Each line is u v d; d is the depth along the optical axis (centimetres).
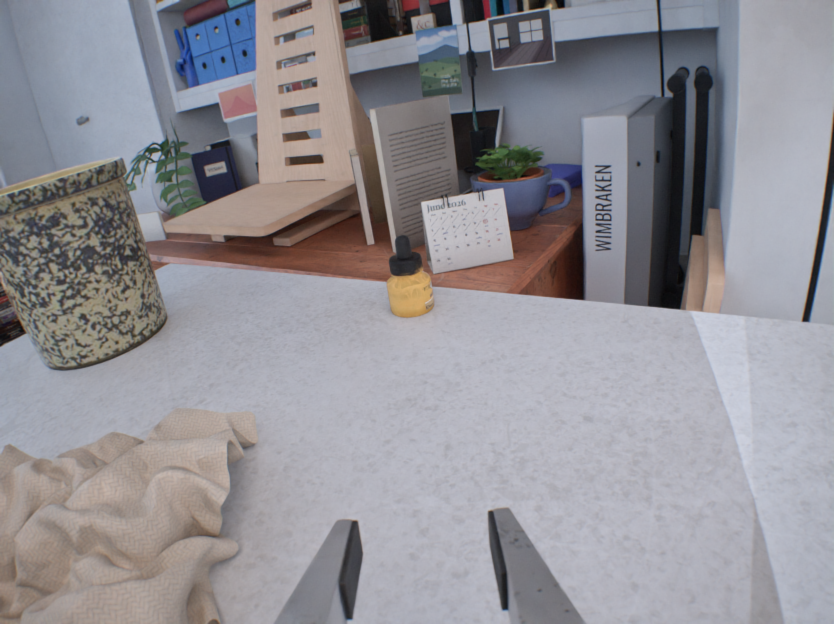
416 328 52.7
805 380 34.4
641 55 114.2
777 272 50.8
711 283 51.8
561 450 33.2
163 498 26.7
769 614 19.9
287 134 121.2
